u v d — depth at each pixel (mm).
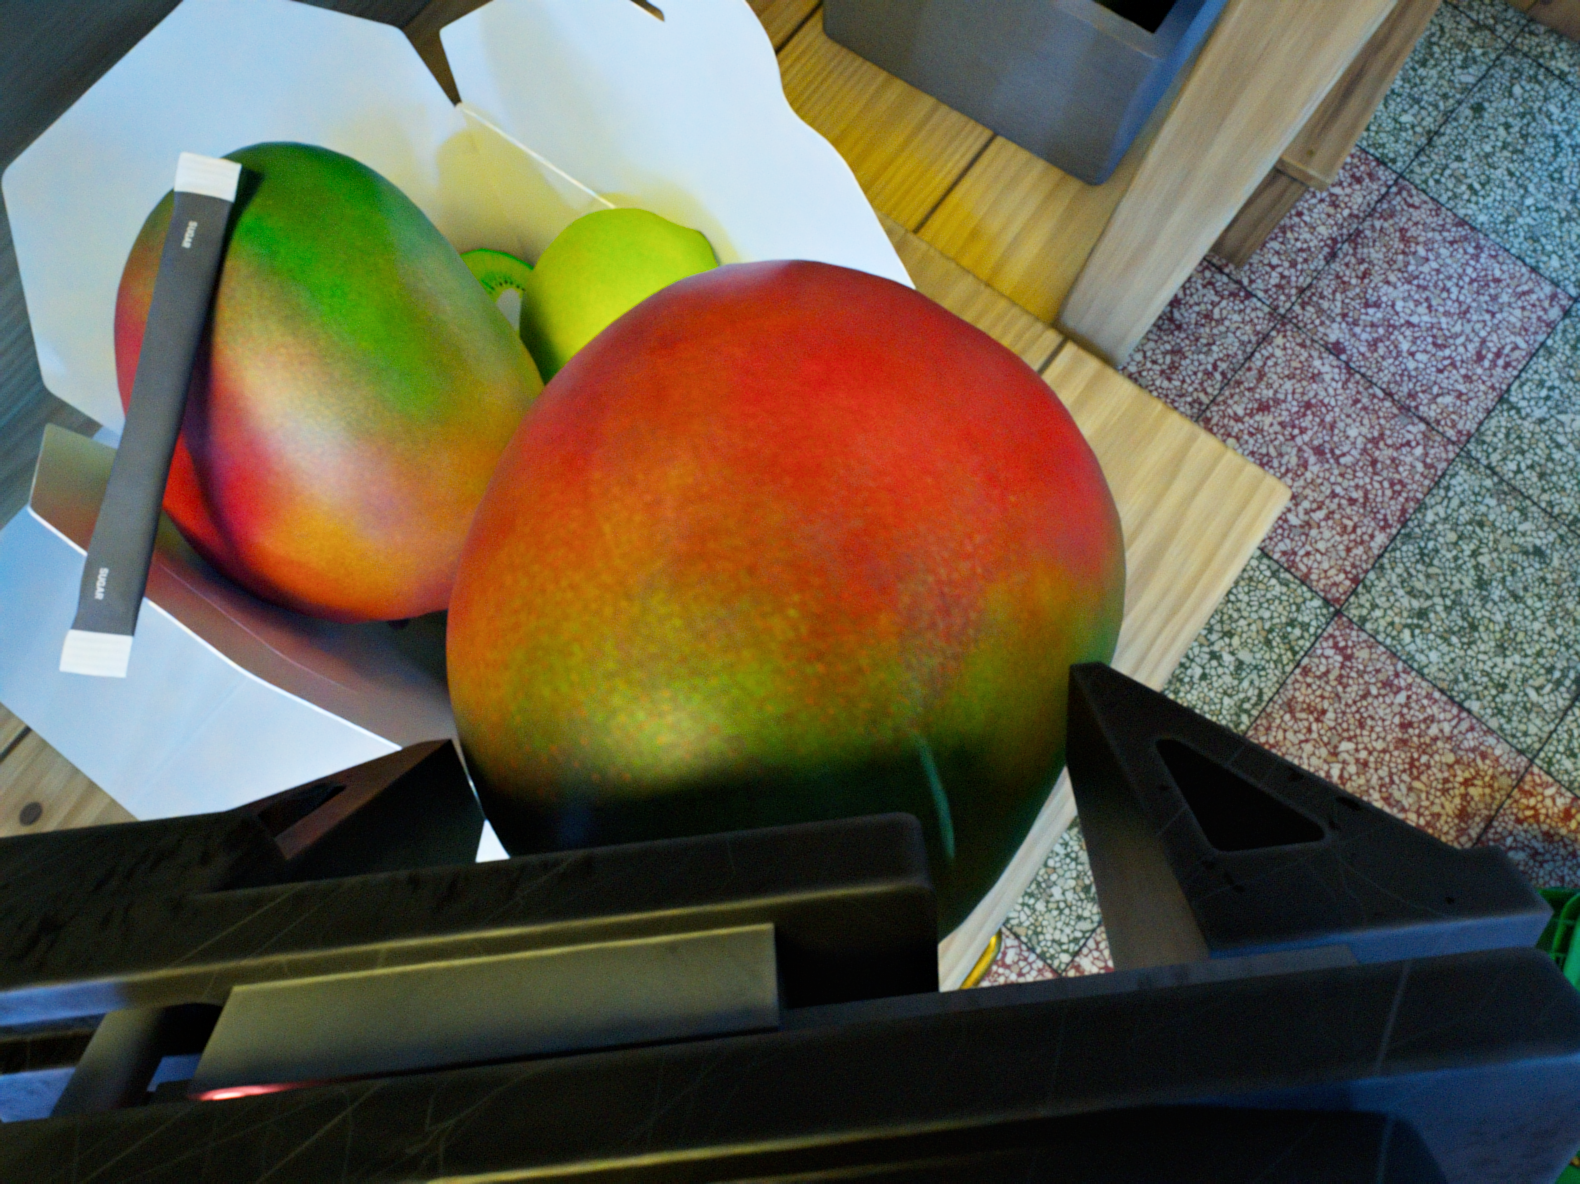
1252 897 95
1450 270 1387
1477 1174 64
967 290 421
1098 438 408
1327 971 61
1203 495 403
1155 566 397
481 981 70
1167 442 408
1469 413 1341
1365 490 1315
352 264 218
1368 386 1347
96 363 298
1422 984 60
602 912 70
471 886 74
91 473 258
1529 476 1323
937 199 498
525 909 71
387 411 219
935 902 71
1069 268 491
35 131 340
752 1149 56
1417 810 1227
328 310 213
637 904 71
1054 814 375
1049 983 71
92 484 249
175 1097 71
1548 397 1348
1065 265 491
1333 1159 56
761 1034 62
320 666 232
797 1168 57
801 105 508
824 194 265
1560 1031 57
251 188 216
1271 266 1383
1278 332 1362
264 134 304
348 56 313
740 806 106
